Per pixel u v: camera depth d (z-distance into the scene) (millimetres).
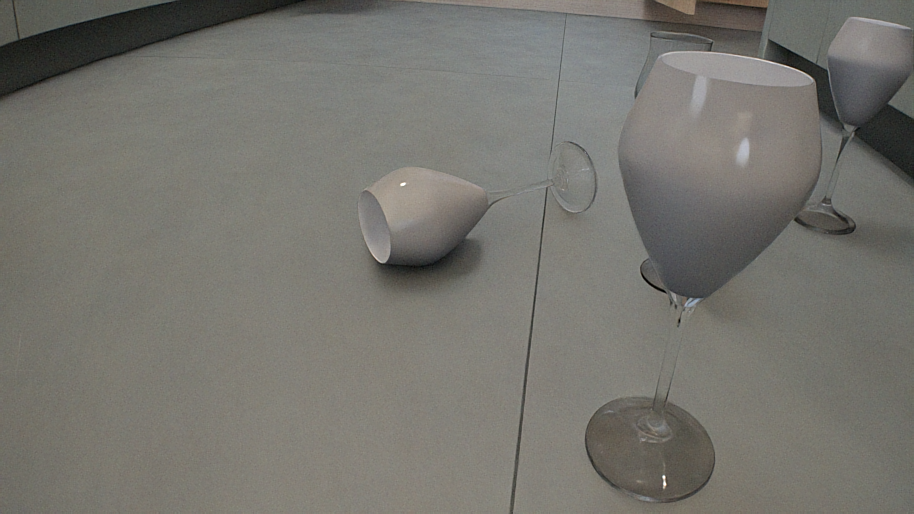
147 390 333
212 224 527
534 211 606
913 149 799
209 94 916
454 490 296
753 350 422
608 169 734
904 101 736
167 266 457
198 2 1450
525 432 336
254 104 878
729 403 370
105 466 279
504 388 367
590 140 835
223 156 679
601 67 1322
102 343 365
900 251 588
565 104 1004
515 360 392
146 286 429
